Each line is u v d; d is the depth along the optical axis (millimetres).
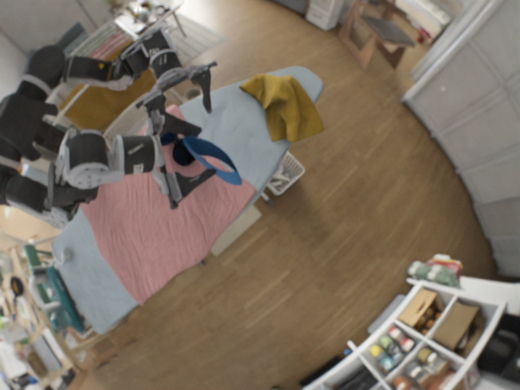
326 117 1464
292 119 448
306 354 1152
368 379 809
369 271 1259
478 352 285
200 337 1181
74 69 270
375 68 1585
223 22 1703
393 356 867
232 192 467
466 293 619
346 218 1328
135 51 297
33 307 499
